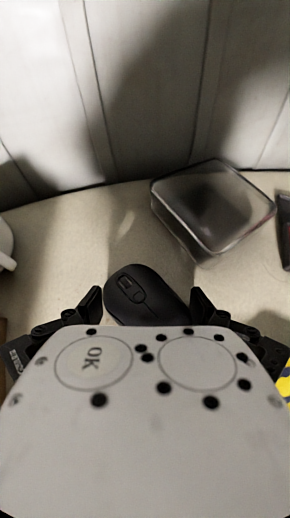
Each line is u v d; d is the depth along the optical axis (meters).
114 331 0.076
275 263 0.182
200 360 0.055
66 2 0.063
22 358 0.065
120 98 0.162
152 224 0.214
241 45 0.111
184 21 0.093
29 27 0.073
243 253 0.191
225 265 0.184
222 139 0.231
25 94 0.128
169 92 0.163
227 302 0.164
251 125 0.209
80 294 0.173
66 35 0.089
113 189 0.250
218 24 0.092
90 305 0.114
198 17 0.089
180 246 0.198
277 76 0.139
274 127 0.208
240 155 0.261
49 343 0.063
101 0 0.069
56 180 0.245
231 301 0.164
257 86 0.155
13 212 0.240
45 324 0.093
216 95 0.169
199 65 0.135
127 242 0.202
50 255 0.197
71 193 0.251
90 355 0.057
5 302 0.167
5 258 0.142
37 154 0.198
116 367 0.051
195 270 0.183
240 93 0.165
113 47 0.111
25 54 0.093
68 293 0.173
